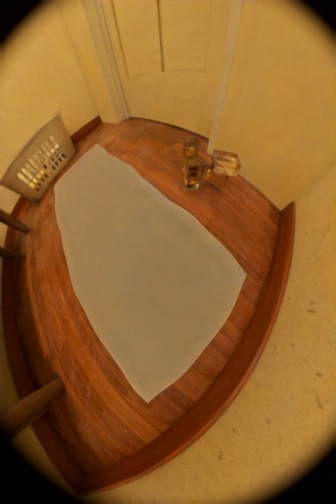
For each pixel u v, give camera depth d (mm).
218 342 180
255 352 121
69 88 311
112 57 244
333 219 78
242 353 144
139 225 270
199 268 229
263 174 261
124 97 469
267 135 181
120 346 176
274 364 83
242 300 205
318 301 70
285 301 133
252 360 115
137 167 359
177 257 238
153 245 251
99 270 235
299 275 126
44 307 198
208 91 251
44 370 123
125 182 326
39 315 187
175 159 362
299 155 142
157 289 219
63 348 164
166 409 129
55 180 425
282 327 110
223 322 185
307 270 111
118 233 265
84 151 484
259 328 148
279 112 123
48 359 141
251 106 161
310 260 112
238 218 272
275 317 131
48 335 169
